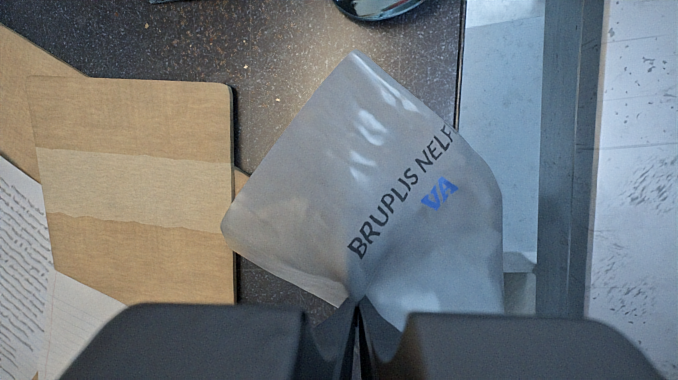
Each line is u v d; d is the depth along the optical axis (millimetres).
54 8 185
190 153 179
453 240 151
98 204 199
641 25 115
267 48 167
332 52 162
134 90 178
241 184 182
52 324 230
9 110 201
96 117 186
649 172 124
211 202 184
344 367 69
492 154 771
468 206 149
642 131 122
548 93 164
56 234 210
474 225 153
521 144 754
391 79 140
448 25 150
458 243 152
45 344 237
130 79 177
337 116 131
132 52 182
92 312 218
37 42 192
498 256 162
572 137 145
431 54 154
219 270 193
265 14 164
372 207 121
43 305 231
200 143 177
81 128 189
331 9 158
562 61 149
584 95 131
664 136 121
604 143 125
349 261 114
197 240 191
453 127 159
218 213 184
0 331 241
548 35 161
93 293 214
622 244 131
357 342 129
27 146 204
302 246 124
